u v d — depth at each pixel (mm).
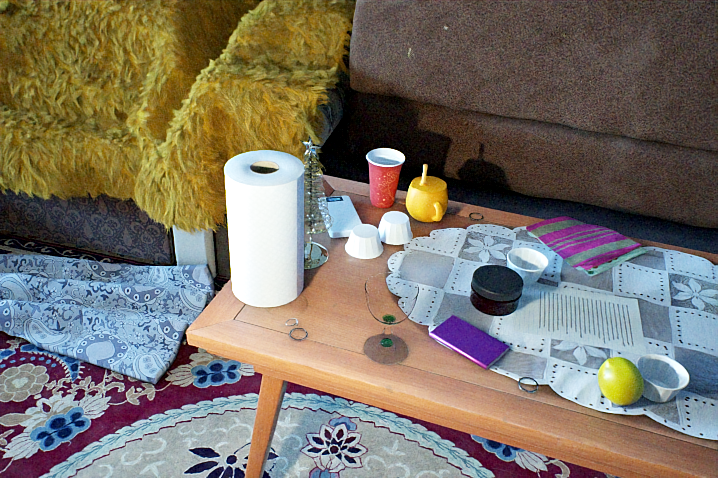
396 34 1638
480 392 986
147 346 1717
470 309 1144
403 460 1495
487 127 1645
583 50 1509
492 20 1547
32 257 1925
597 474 1488
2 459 1450
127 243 2001
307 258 1244
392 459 1496
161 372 1659
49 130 1866
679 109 1491
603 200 1665
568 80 1540
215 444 1508
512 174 1698
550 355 1062
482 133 1656
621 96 1516
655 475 902
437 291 1182
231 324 1087
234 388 1653
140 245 1991
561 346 1076
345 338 1073
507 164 1686
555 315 1141
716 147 1503
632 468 909
